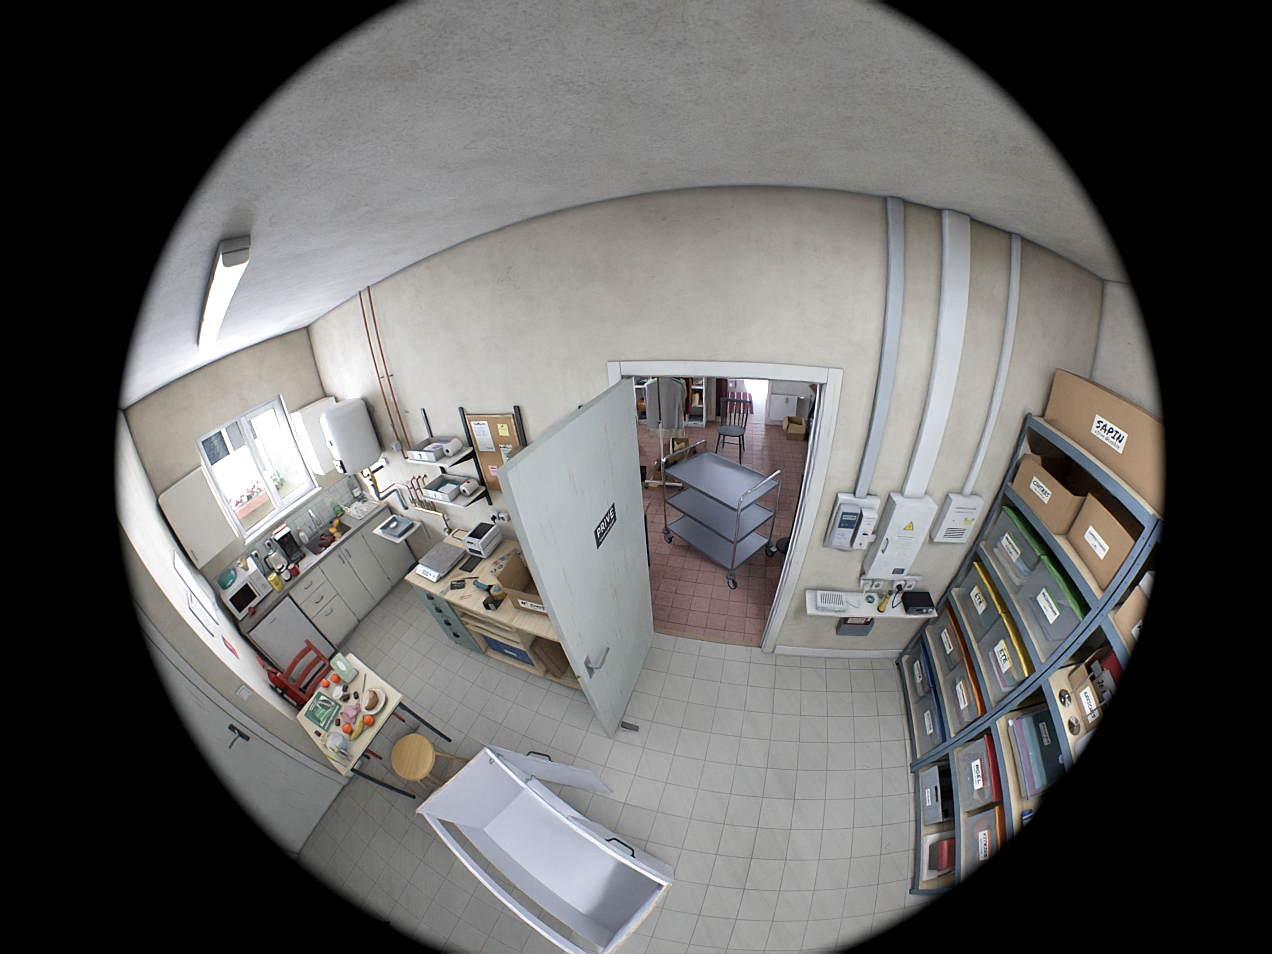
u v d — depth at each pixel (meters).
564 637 1.135
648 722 1.883
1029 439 0.989
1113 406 0.412
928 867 0.486
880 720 1.554
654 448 5.619
